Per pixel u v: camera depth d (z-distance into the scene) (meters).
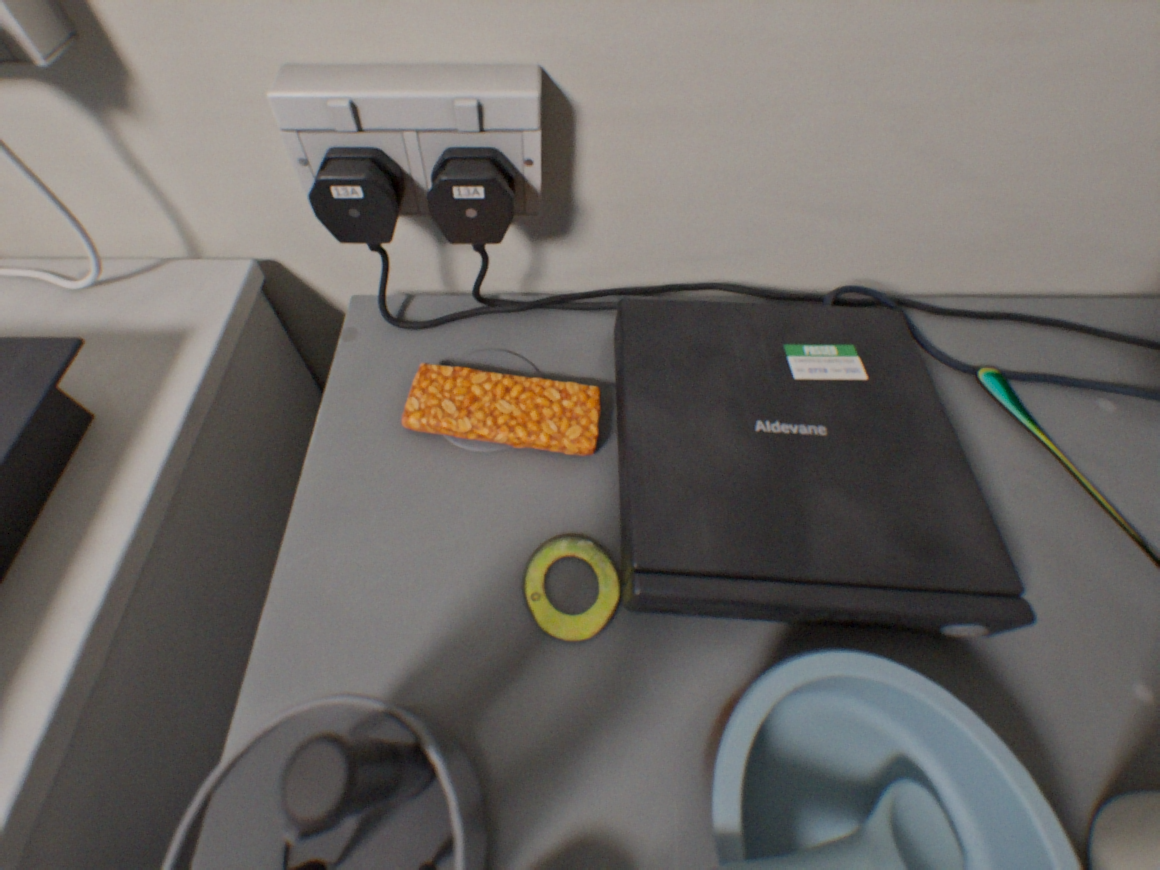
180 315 0.383
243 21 0.295
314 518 0.316
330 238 0.418
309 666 0.271
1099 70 0.310
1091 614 0.283
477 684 0.266
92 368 0.356
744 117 0.335
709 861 0.228
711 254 0.426
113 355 0.362
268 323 0.458
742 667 0.270
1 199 0.392
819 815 0.231
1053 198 0.380
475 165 0.307
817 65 0.309
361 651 0.275
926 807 0.228
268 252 0.430
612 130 0.343
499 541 0.307
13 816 0.226
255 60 0.311
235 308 0.390
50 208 0.398
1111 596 0.288
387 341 0.392
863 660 0.234
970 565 0.260
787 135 0.344
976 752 0.220
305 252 0.430
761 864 0.192
